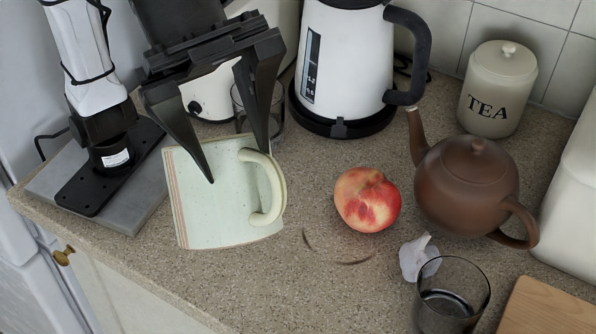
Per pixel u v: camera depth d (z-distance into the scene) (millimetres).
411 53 1107
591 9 881
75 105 766
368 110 955
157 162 918
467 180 760
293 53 1083
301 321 758
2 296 1321
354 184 813
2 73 874
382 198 797
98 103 766
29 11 871
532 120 1009
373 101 948
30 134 965
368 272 807
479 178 759
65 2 652
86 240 840
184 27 394
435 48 1072
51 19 686
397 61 1115
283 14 995
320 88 931
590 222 727
